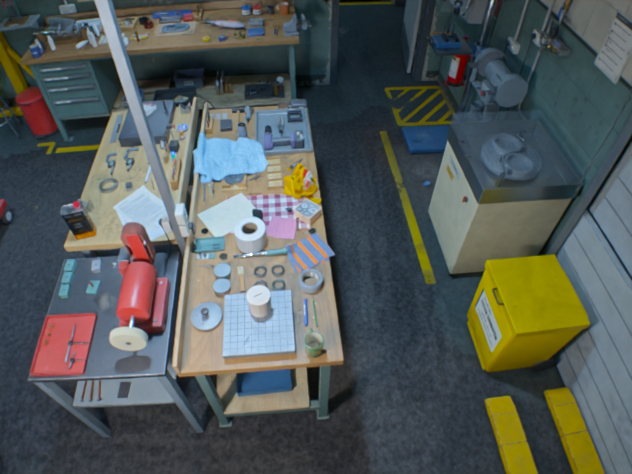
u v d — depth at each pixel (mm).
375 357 2749
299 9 4162
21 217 3534
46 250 3305
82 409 2125
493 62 3011
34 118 4074
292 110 2974
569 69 2583
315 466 2329
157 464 2324
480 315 2636
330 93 4705
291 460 2350
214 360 1831
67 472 2277
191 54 4405
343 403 2559
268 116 2958
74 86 3765
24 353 2739
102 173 2540
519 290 2336
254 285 2062
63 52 3561
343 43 5471
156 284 2008
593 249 2289
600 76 2315
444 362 2722
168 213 2003
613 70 2205
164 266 2149
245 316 1913
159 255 2194
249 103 4232
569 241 2501
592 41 2344
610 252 2177
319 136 4211
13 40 4056
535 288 2344
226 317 1909
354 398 2578
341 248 3321
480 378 2649
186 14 3927
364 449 2387
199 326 1911
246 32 3721
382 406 2545
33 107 3993
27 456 2321
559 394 2493
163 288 1994
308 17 4231
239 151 2618
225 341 1835
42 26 3996
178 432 2442
